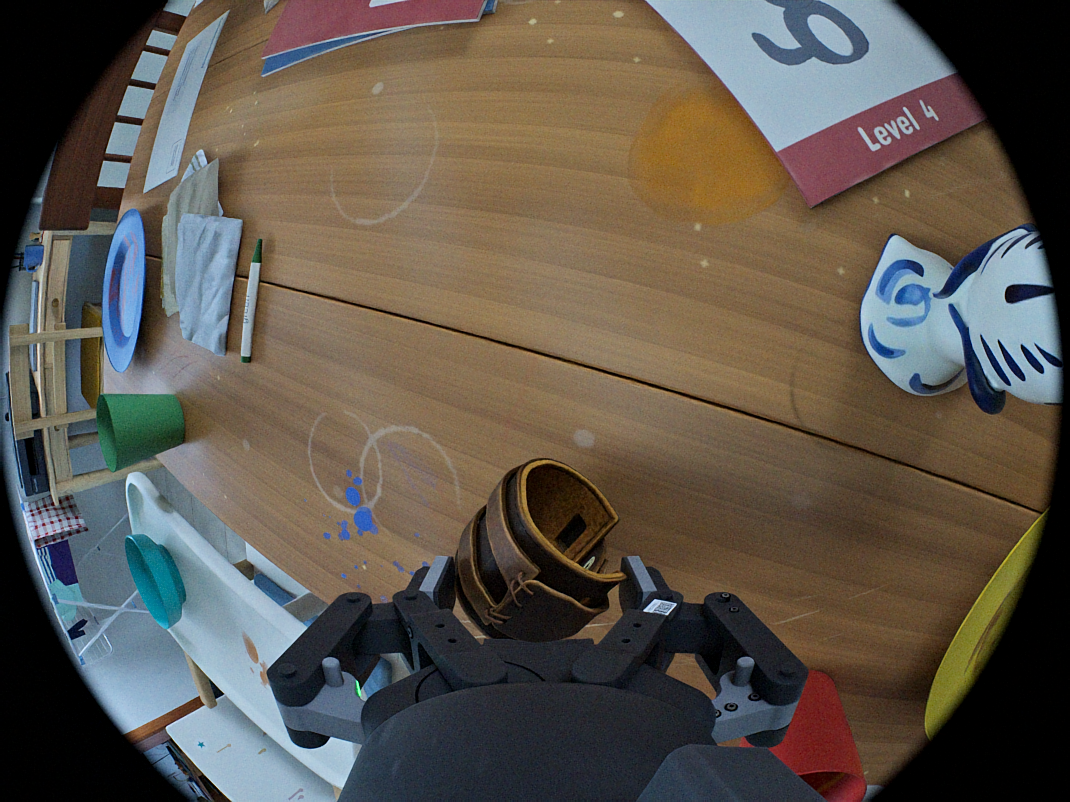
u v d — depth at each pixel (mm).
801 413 192
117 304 449
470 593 179
